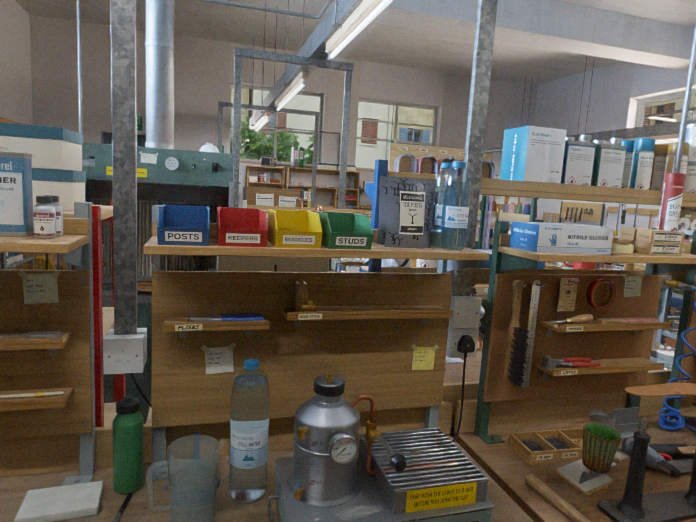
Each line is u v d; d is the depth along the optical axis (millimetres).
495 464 1337
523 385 1458
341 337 1296
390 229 1191
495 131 9468
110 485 1148
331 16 2905
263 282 1215
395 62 8528
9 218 977
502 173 1626
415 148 3742
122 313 1191
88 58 7373
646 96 7311
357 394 1335
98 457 1209
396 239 1191
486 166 3935
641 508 1132
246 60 8004
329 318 1192
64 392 1097
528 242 1304
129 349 1175
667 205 1480
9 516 1026
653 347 2406
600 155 1590
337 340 1295
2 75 6181
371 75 8622
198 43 7766
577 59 7719
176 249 986
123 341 1169
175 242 1001
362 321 1306
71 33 7264
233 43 7910
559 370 1415
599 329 1433
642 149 1645
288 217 1200
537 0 5445
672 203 1472
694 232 1636
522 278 1428
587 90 8328
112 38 1097
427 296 1350
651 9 5607
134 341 1176
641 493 1126
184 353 1187
